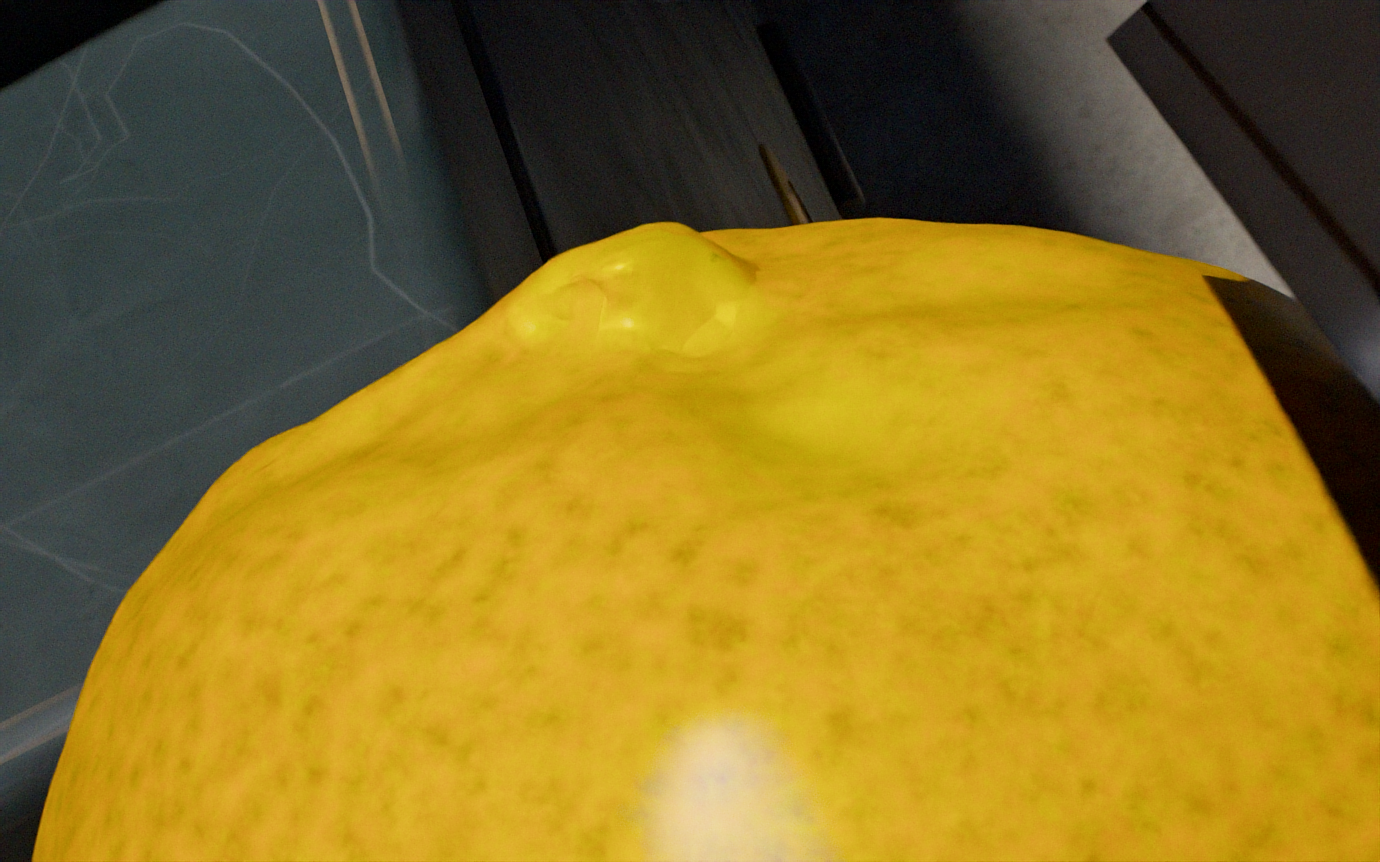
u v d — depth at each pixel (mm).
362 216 211
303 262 211
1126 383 97
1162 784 87
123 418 209
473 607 94
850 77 1067
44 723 197
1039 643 90
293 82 222
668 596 91
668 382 102
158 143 225
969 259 109
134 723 102
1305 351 103
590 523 94
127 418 209
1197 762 88
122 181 224
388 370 202
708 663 89
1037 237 112
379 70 221
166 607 104
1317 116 72
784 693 88
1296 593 91
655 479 95
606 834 88
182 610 103
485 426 105
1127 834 87
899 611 90
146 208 221
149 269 217
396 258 207
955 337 101
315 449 111
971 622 90
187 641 101
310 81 222
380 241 209
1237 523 93
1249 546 92
